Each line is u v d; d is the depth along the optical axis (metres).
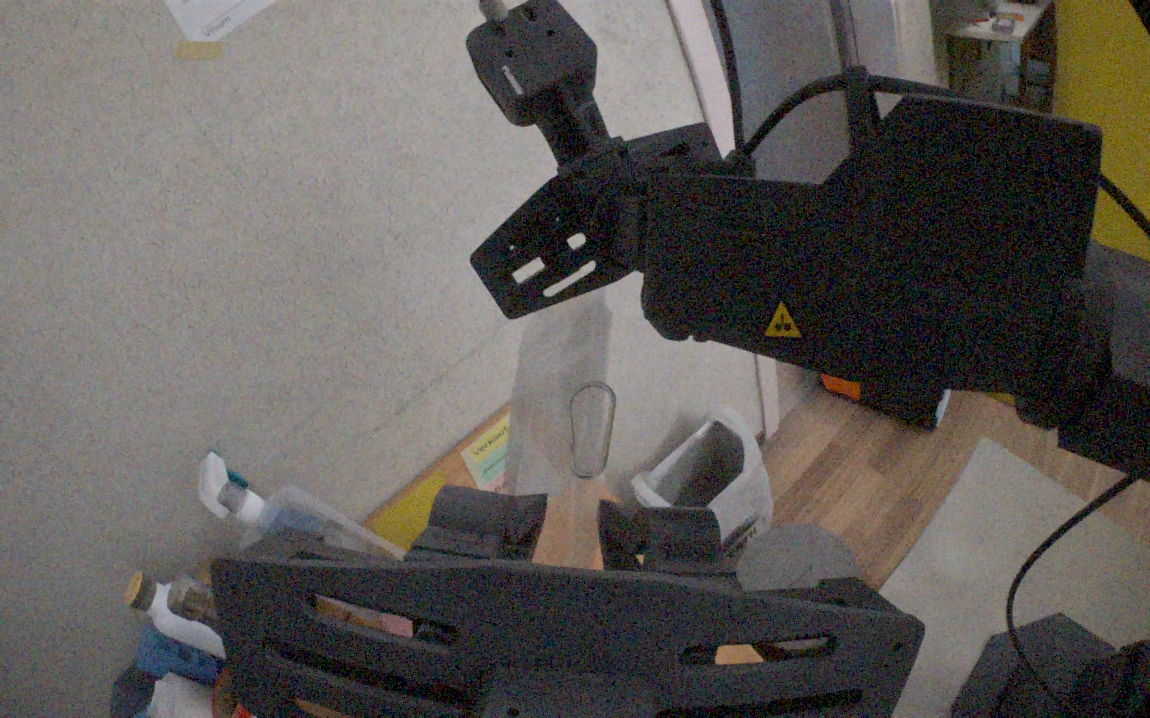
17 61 0.159
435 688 0.078
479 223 0.531
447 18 0.391
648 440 0.916
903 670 0.060
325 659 0.079
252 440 0.491
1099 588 0.202
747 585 0.755
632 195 0.181
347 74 0.373
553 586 0.063
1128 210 0.056
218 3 0.265
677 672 0.062
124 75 0.245
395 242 0.488
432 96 0.429
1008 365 0.060
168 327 0.380
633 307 0.724
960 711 0.223
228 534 0.520
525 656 0.063
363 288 0.492
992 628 0.258
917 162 0.064
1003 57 1.343
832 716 0.061
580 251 0.221
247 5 0.282
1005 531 0.306
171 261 0.356
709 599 0.062
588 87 0.164
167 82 0.276
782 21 1.006
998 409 0.887
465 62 0.427
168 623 0.339
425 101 0.428
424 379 0.589
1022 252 0.053
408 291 0.523
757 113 1.368
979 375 0.065
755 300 0.101
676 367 0.854
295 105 0.361
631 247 0.162
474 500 0.107
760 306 0.100
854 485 1.003
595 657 0.062
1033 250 0.051
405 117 0.426
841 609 0.062
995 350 0.061
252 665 0.065
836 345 0.088
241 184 0.367
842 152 1.183
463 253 0.538
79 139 0.243
